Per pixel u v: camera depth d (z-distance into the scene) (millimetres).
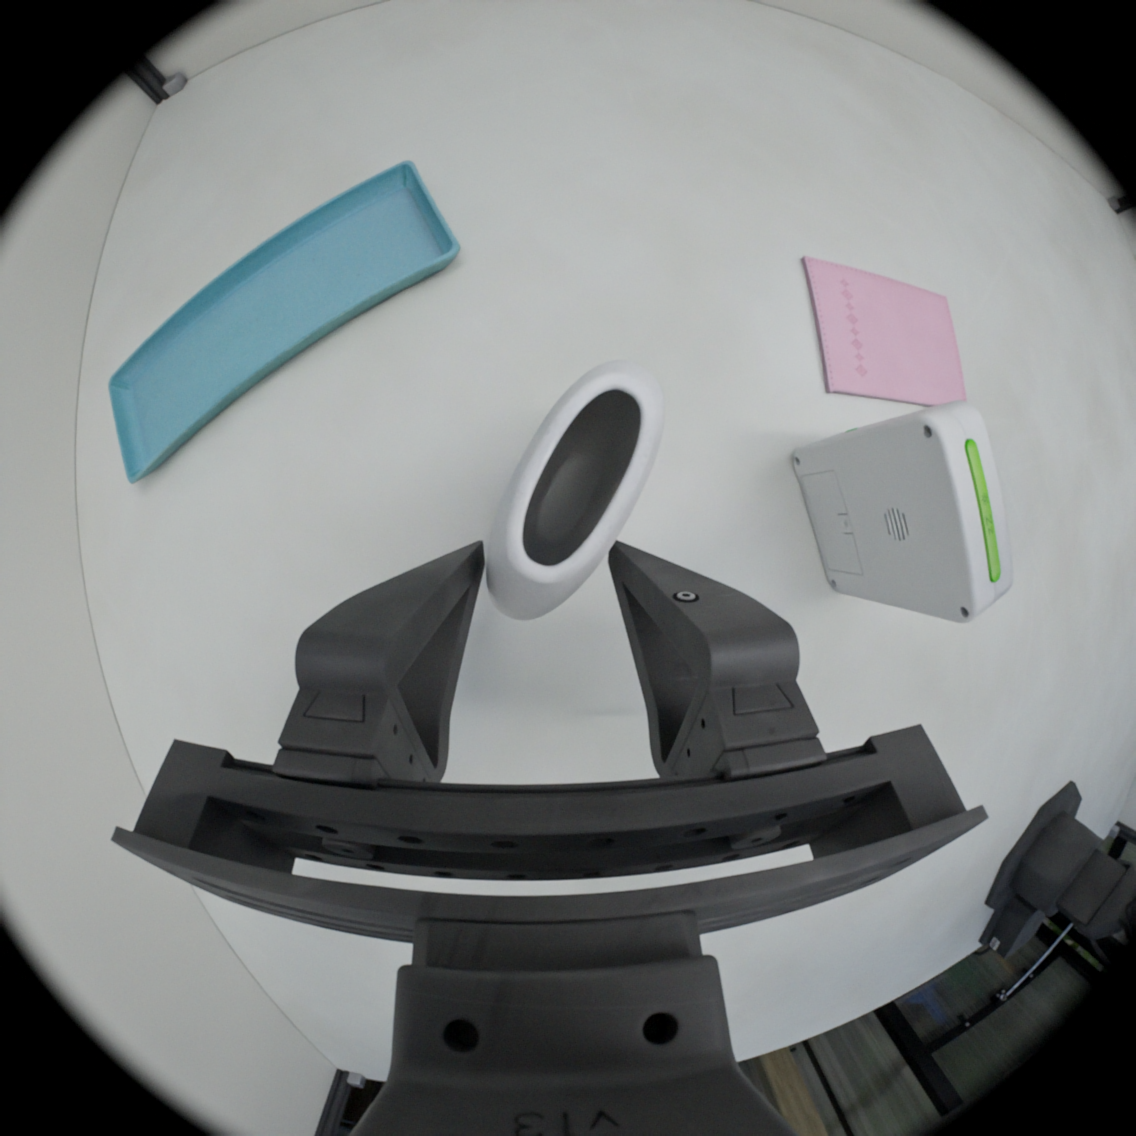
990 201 208
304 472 215
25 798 118
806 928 275
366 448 216
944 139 199
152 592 216
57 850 128
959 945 315
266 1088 177
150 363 191
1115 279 220
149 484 208
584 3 174
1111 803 324
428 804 58
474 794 62
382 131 188
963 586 130
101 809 182
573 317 214
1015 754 271
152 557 214
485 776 240
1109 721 290
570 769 242
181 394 198
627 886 255
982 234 213
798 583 236
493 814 57
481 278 208
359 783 59
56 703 167
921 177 205
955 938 310
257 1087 169
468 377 215
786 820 63
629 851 73
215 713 228
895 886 278
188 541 215
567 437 184
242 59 157
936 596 147
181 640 221
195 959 205
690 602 90
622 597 133
